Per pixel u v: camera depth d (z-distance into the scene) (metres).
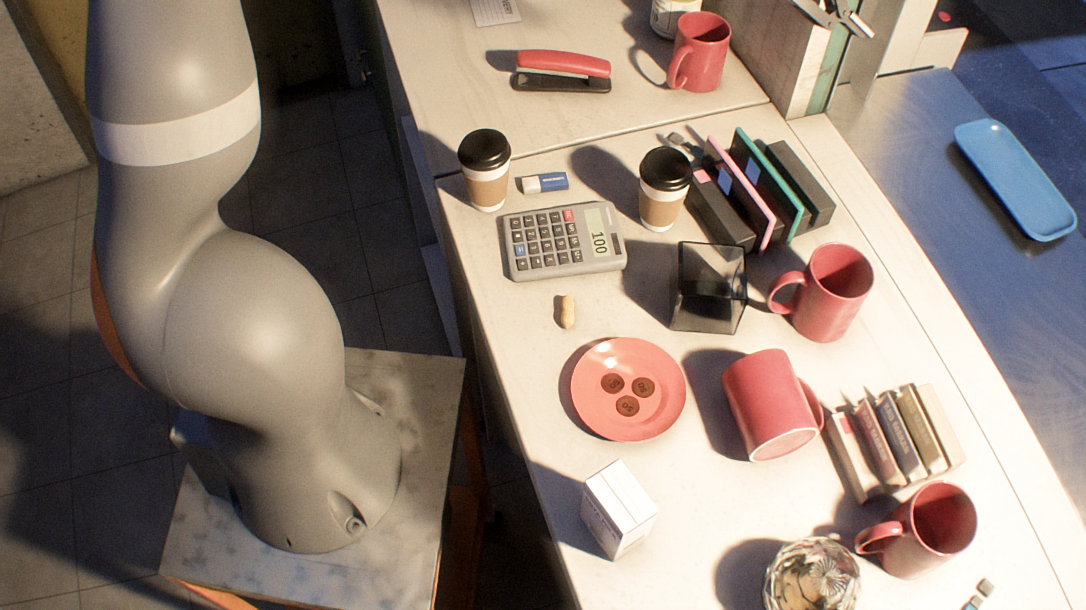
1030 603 0.704
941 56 1.239
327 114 2.407
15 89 1.975
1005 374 0.867
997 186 1.040
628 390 0.863
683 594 0.738
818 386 0.867
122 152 0.496
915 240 0.987
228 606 1.057
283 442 0.714
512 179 1.045
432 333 1.954
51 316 1.986
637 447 0.830
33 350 1.922
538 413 0.854
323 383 0.677
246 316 0.607
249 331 0.606
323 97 2.454
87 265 2.087
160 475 1.730
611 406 0.852
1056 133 2.399
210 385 0.611
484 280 0.953
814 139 1.090
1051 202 1.018
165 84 0.473
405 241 2.116
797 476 0.806
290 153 2.314
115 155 0.500
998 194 1.010
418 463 0.985
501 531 1.669
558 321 0.920
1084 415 0.829
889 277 0.952
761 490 0.799
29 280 2.059
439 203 1.055
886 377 0.871
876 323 0.913
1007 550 0.741
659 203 0.931
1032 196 1.030
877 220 1.005
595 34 1.222
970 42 2.677
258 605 1.563
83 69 2.112
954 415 0.839
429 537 0.930
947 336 0.901
